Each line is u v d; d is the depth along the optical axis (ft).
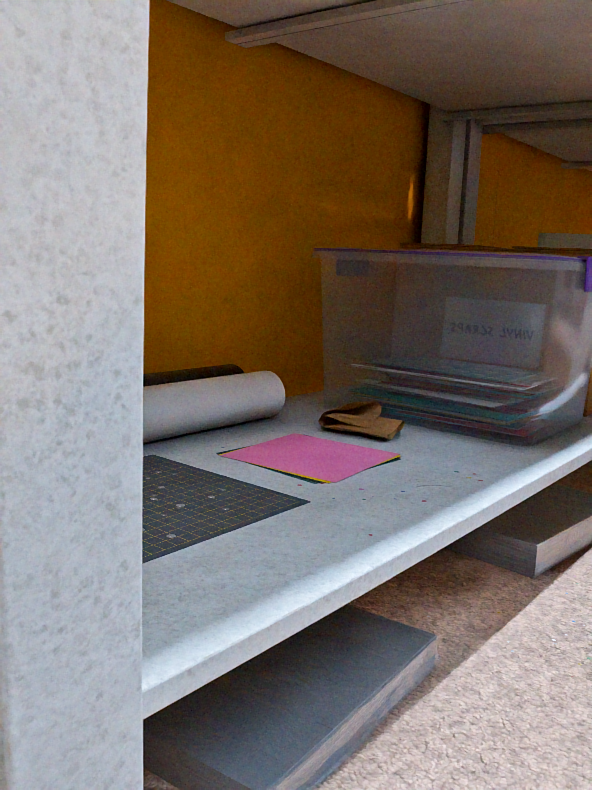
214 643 1.387
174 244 3.510
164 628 1.434
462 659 2.615
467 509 2.231
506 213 6.407
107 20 0.757
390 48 3.510
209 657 1.346
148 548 1.816
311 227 4.307
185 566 1.729
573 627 2.882
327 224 4.423
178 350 3.632
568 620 2.940
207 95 3.530
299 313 4.337
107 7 0.754
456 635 2.788
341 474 2.533
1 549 0.754
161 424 2.777
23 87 0.696
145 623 1.449
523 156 6.525
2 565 0.757
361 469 2.605
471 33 3.210
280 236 4.103
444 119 4.913
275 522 2.049
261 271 4.023
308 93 4.109
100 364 0.817
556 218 7.372
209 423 2.999
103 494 0.847
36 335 0.749
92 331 0.803
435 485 2.463
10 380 0.733
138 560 0.904
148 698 1.235
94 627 0.864
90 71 0.751
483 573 3.374
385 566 1.818
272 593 1.610
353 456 2.776
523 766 2.044
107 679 0.891
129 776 0.944
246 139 3.782
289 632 1.534
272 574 1.708
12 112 0.692
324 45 3.515
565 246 4.878
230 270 3.834
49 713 0.829
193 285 3.646
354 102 4.455
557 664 2.600
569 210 7.637
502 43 3.327
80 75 0.742
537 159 6.784
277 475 2.498
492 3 2.688
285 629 1.521
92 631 0.863
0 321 0.716
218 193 3.685
